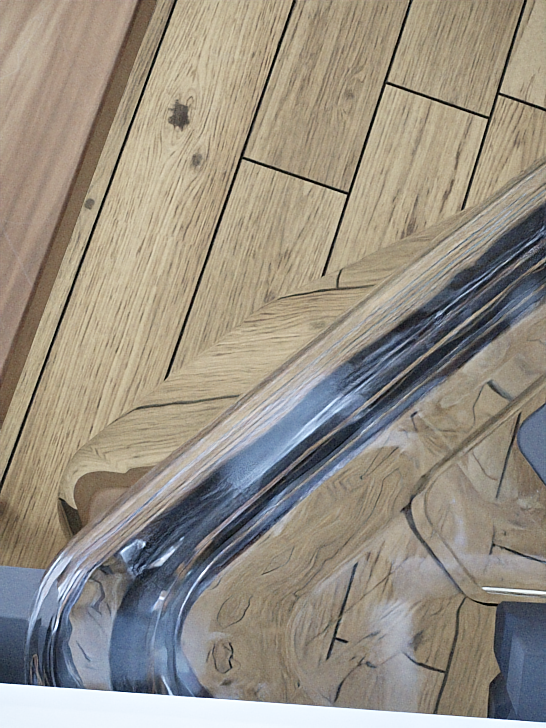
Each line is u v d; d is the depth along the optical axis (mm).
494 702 137
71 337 1214
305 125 1273
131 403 1210
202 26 1280
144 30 523
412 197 1273
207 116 1265
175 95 1265
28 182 471
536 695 123
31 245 468
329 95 1281
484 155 1288
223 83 1272
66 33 483
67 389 1206
